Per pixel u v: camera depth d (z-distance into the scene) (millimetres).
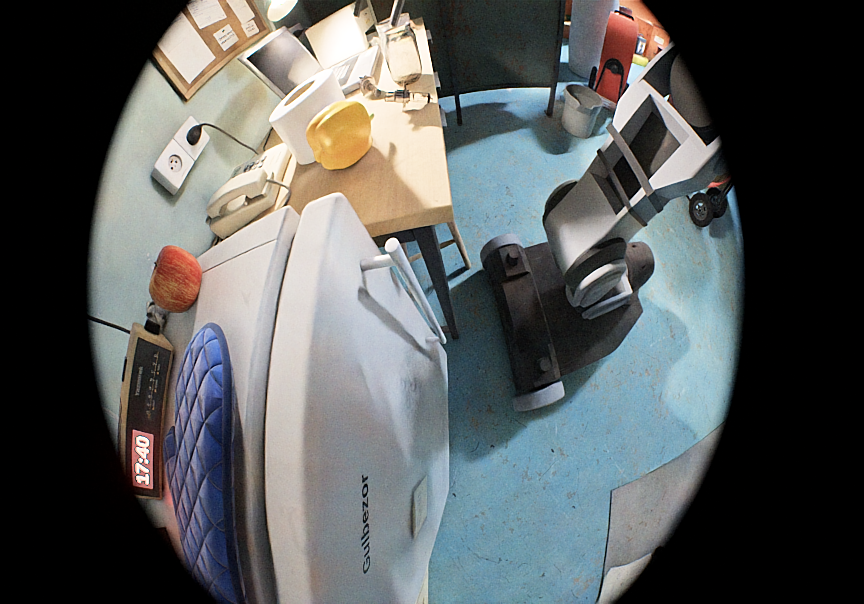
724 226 525
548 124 1232
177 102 251
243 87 461
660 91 136
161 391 147
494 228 1057
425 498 318
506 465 688
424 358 432
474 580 521
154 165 232
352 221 183
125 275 185
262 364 137
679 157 117
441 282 453
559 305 689
